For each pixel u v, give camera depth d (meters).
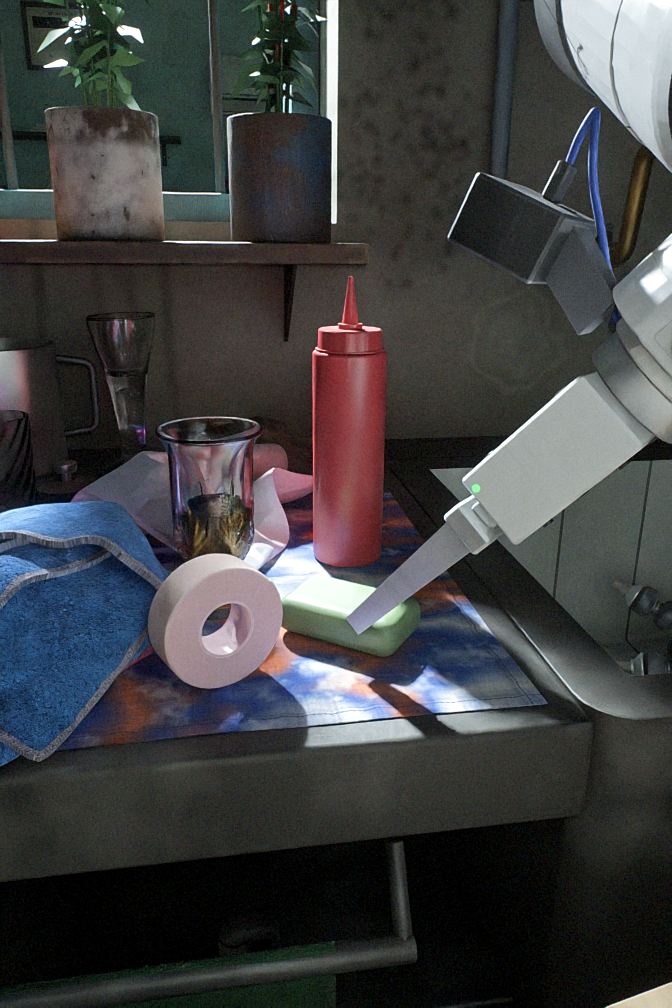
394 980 0.732
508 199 0.335
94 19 0.695
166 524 0.563
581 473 0.333
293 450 0.850
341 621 0.446
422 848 0.891
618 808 0.414
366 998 0.714
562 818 0.440
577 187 0.896
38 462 0.780
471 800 0.393
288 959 0.367
